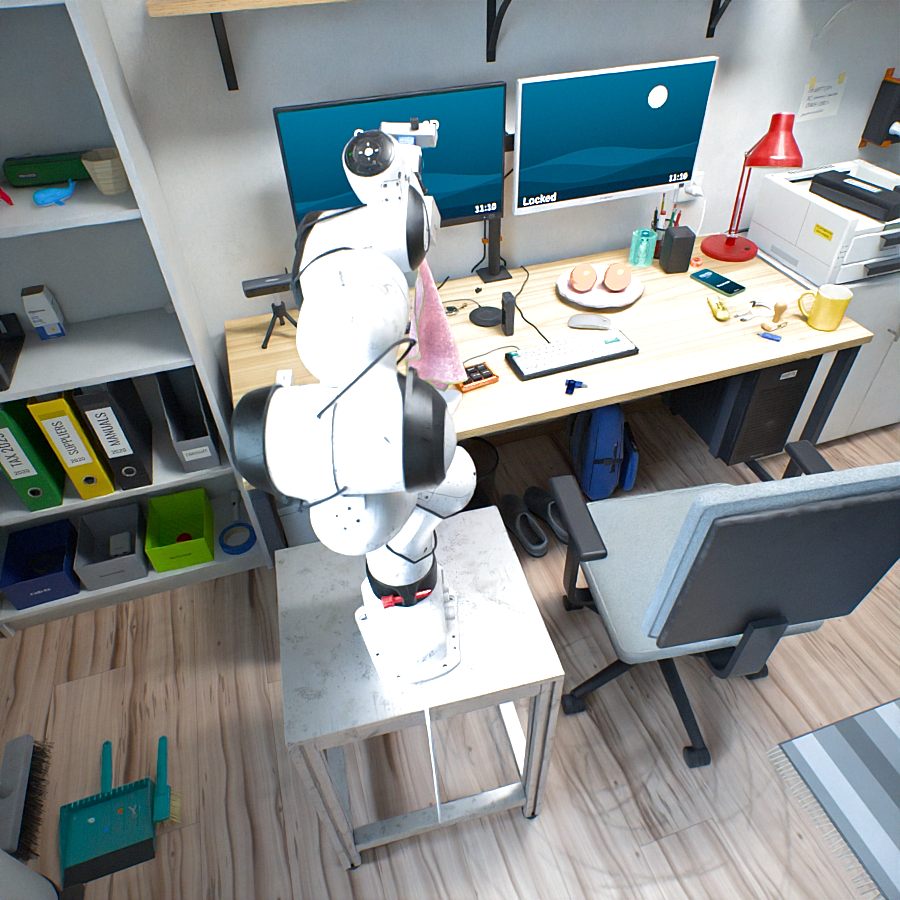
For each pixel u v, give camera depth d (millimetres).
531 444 2501
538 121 1601
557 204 1763
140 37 1378
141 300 1710
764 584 1100
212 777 1619
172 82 1446
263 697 1771
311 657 1120
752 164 1638
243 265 1757
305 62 1501
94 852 1499
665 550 1518
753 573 1063
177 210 1618
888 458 2385
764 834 1489
